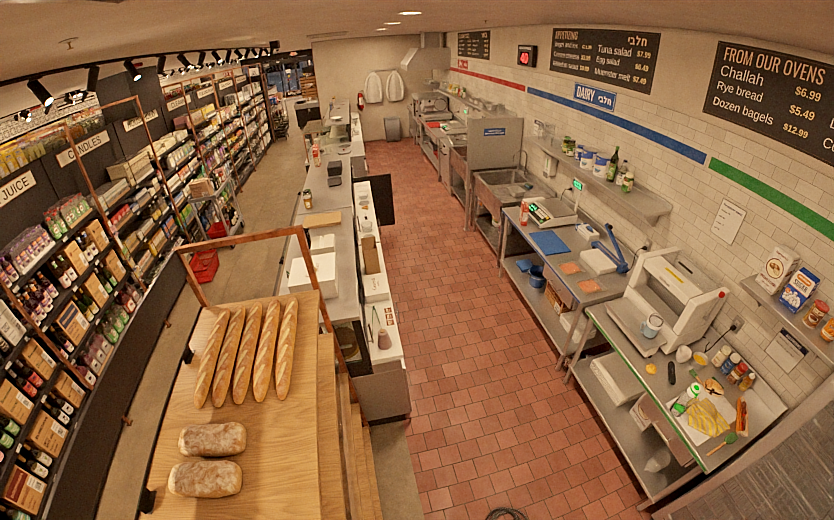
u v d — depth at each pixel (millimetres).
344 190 2997
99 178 2594
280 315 1324
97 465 525
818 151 1067
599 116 2698
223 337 1191
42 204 1808
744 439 1302
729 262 1717
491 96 4888
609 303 2091
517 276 3541
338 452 1132
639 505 1766
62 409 1513
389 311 2270
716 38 1450
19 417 1115
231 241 1223
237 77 7165
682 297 1653
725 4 785
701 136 1760
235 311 1277
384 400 2209
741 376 1536
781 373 1376
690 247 2018
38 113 3256
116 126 2858
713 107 1621
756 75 1287
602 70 2511
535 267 3428
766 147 1348
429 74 8096
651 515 1637
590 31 2504
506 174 4379
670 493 1643
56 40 625
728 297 1746
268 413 952
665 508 1510
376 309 2288
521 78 3890
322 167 3541
